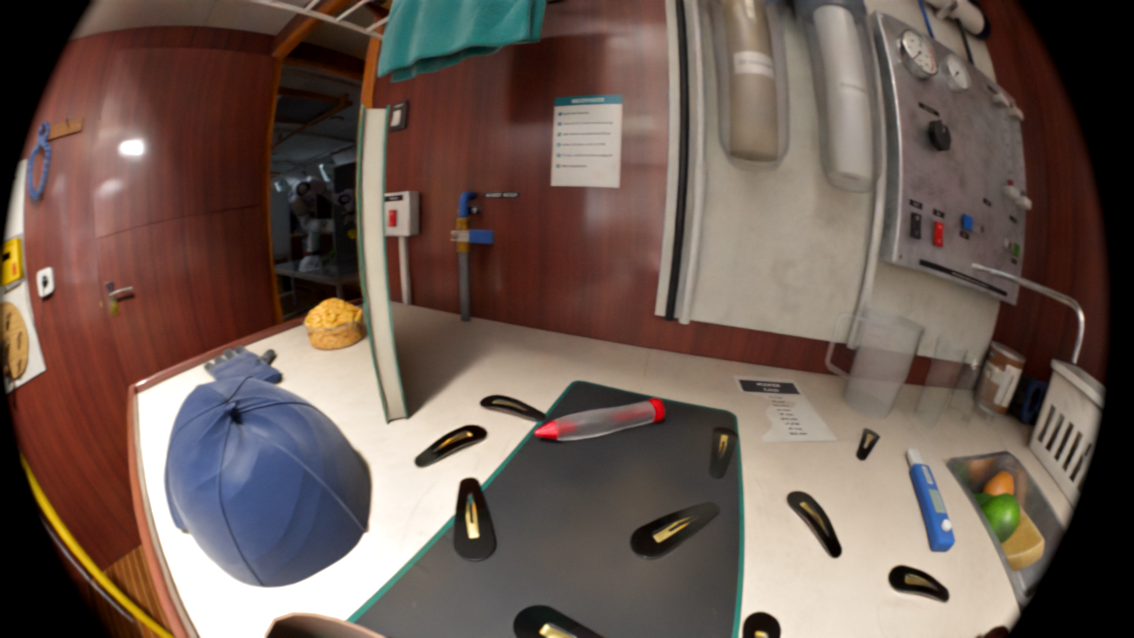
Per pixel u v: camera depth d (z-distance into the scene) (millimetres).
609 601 133
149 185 393
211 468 99
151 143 346
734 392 369
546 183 499
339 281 1767
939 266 229
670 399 359
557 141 471
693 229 400
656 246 464
